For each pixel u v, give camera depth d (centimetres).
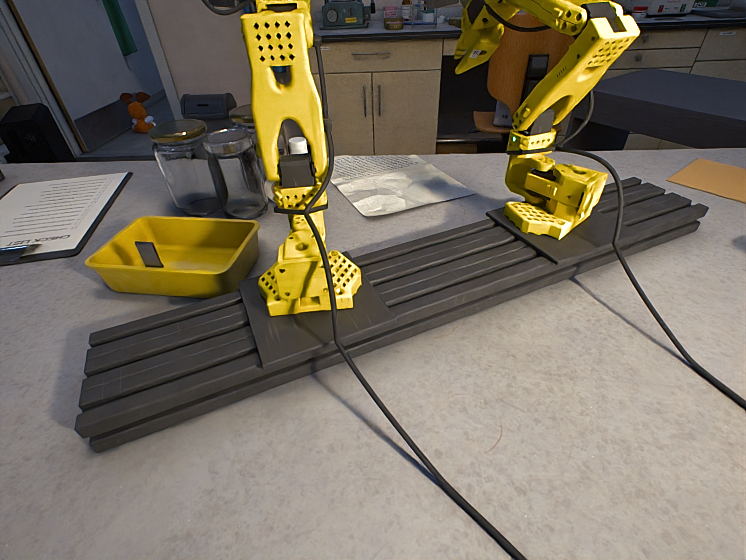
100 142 339.7
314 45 39.6
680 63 202.9
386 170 78.8
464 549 27.5
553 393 37.1
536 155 51.0
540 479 31.0
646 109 131.2
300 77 33.9
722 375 38.0
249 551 27.9
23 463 33.7
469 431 34.4
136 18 419.4
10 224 66.4
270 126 36.1
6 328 47.0
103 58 341.5
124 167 85.8
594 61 39.5
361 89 217.0
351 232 61.1
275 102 34.9
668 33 195.0
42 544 28.8
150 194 74.6
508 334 43.2
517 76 161.1
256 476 32.0
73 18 310.1
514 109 169.4
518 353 41.0
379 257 48.7
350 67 210.4
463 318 45.4
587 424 34.5
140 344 38.6
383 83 214.7
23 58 274.5
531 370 39.3
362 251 56.9
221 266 54.6
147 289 49.7
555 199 49.1
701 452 32.2
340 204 68.5
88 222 66.0
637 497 29.7
